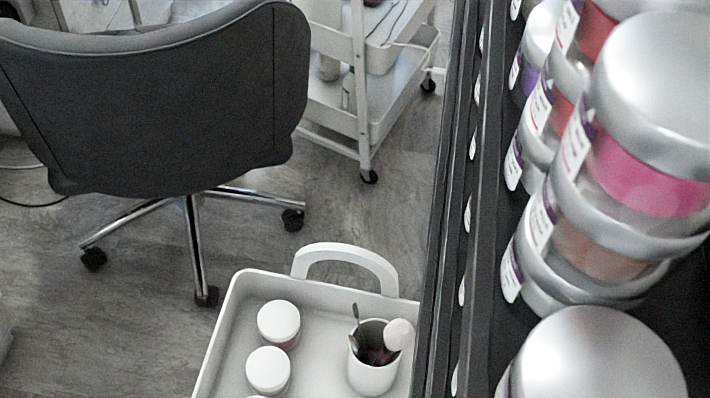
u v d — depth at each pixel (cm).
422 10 159.6
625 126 17.6
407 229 176.5
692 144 16.6
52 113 105.4
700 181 17.4
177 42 93.3
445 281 40.8
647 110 17.1
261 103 117.8
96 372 150.5
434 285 55.6
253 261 168.9
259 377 91.8
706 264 29.0
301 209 168.6
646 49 18.4
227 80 105.1
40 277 163.4
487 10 38.3
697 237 20.2
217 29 95.3
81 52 91.4
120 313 159.0
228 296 95.1
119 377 150.1
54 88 98.3
